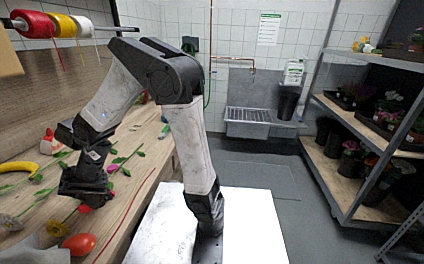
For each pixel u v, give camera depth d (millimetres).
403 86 1611
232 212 519
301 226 1519
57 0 884
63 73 896
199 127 325
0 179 617
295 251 1339
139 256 407
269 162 2271
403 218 1378
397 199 1527
